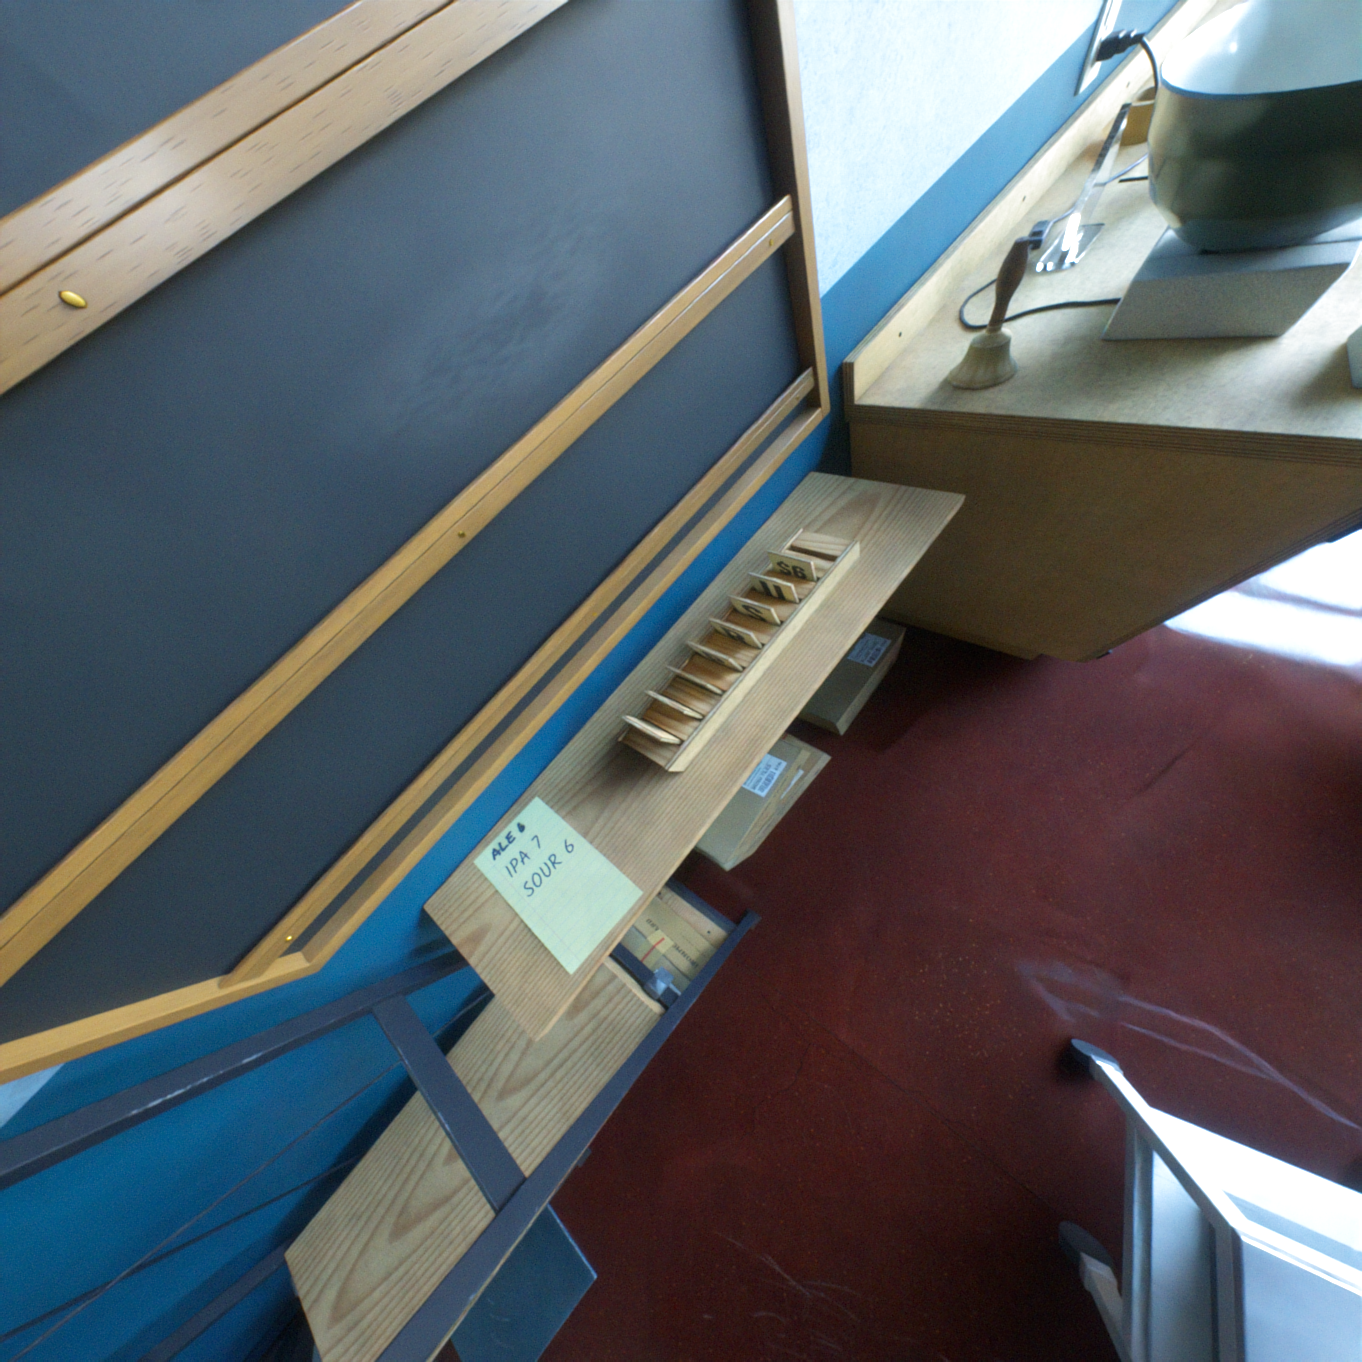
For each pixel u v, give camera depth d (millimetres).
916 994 952
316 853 356
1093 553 690
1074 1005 873
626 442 364
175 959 315
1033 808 1040
